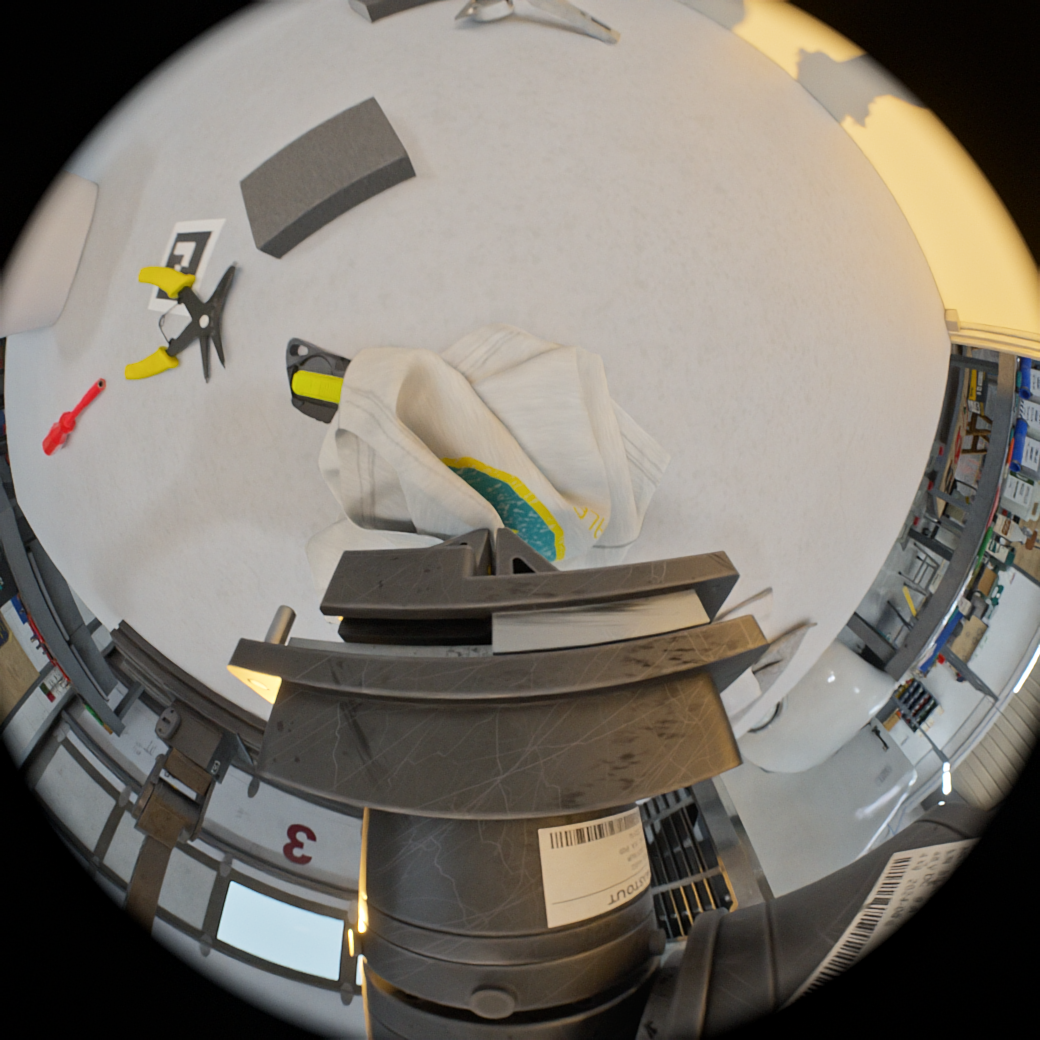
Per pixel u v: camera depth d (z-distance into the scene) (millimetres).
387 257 132
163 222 74
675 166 113
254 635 220
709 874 424
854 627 704
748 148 96
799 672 333
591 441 153
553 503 142
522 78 80
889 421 189
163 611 208
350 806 1229
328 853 869
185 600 203
